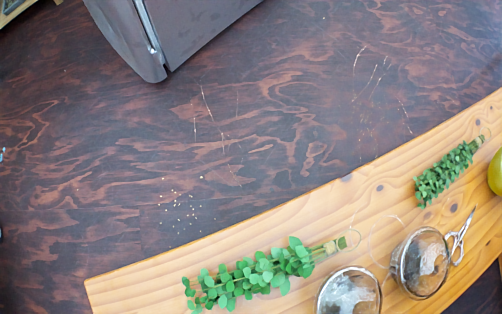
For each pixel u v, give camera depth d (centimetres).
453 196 45.2
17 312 79.0
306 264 39.7
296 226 44.4
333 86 98.5
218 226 88.4
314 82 98.7
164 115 95.8
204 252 43.4
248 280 39.6
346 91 98.1
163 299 41.7
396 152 46.9
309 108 96.6
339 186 45.7
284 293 38.8
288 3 105.9
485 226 43.8
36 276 82.9
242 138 94.2
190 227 88.2
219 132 94.6
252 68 99.5
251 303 41.8
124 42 73.9
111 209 89.0
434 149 47.1
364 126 95.5
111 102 96.8
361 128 95.3
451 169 43.2
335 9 105.8
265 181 91.4
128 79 98.7
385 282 42.3
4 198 88.6
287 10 105.1
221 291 38.8
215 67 99.5
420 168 46.4
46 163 91.9
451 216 44.4
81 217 88.2
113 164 92.1
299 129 95.0
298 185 91.2
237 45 101.5
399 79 99.7
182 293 42.0
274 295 42.1
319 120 95.7
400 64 101.2
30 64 101.1
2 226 86.2
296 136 94.5
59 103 96.9
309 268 39.7
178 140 94.0
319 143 94.1
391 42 103.2
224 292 39.3
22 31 105.5
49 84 98.8
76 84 98.5
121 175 91.4
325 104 97.0
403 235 43.9
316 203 45.1
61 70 100.0
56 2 105.8
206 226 88.4
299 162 92.7
